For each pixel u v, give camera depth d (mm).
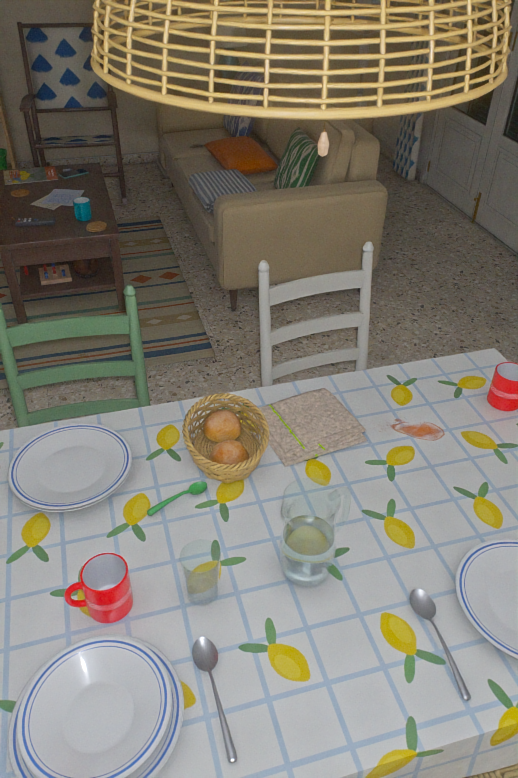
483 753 1046
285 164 3365
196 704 1033
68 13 4407
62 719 998
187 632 1130
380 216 3250
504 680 1071
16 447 1488
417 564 1246
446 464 1459
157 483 1404
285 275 3306
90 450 1462
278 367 1969
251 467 1401
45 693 1009
